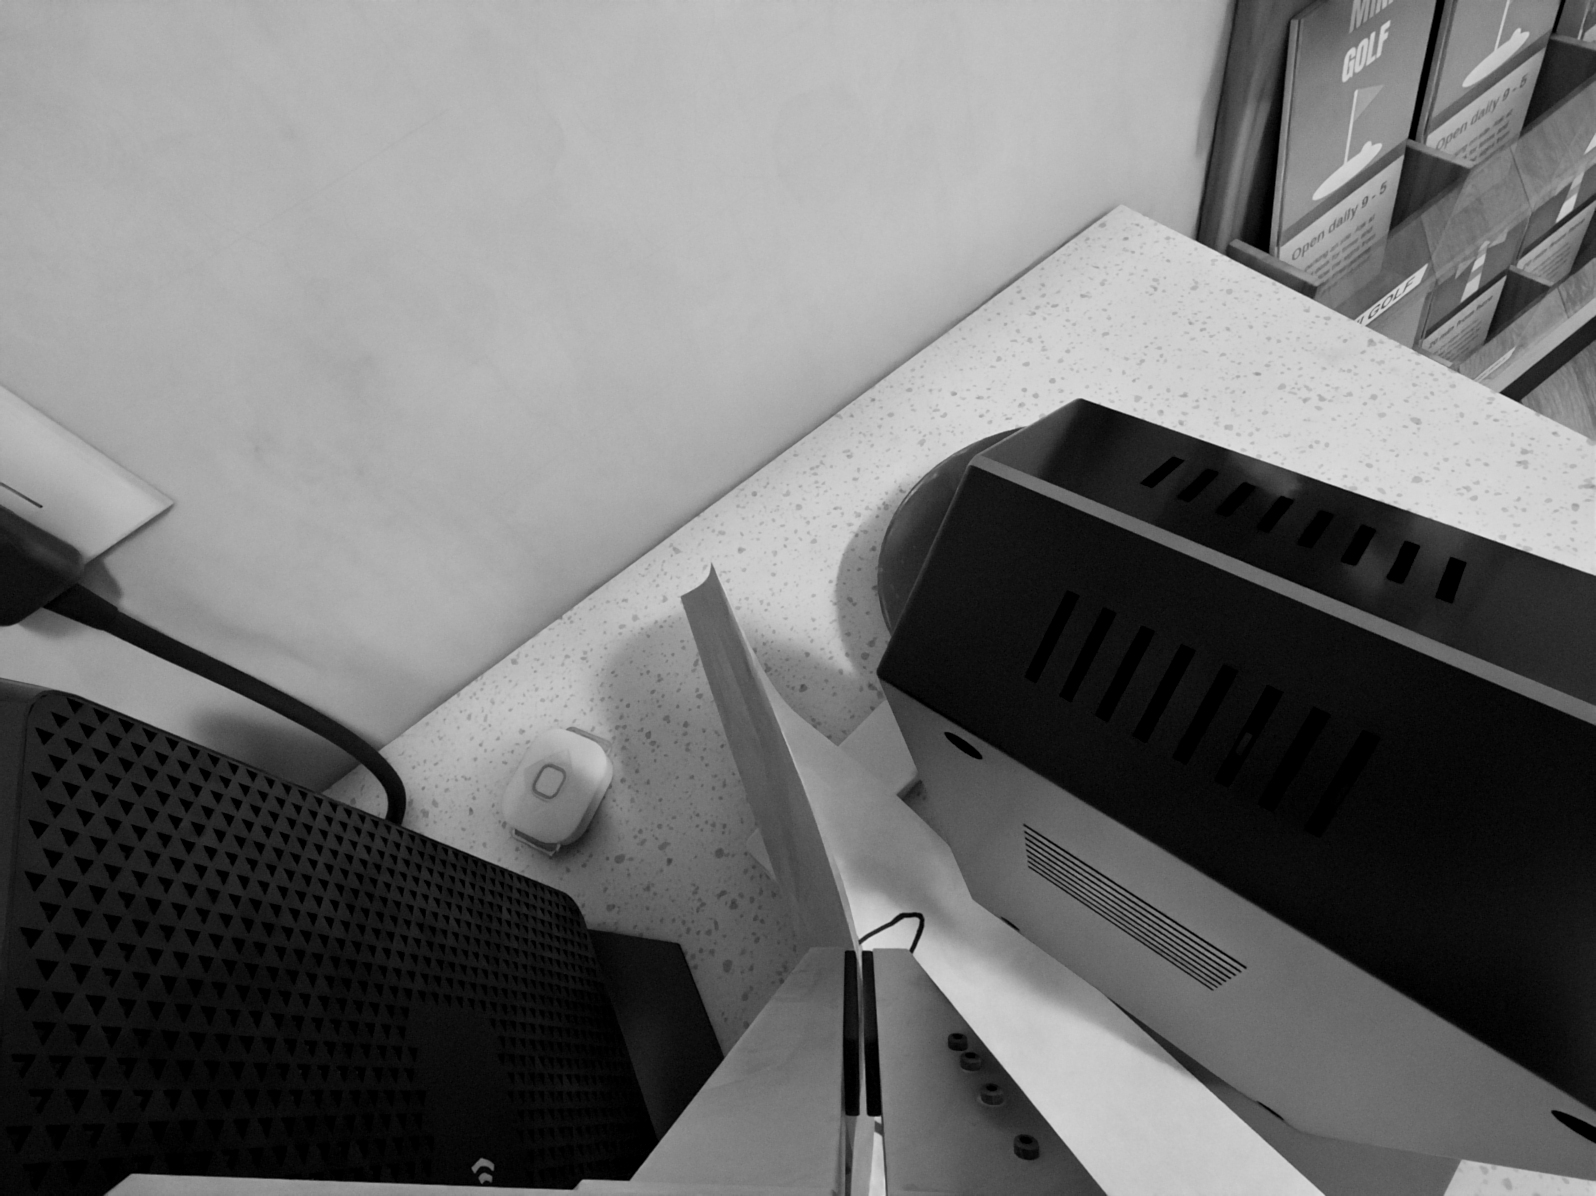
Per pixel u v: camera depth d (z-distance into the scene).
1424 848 0.090
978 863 0.205
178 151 0.225
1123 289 0.416
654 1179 0.087
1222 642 0.101
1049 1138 0.092
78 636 0.294
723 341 0.366
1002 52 0.349
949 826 0.190
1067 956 0.234
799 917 0.247
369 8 0.227
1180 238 0.422
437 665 0.397
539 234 0.292
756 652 0.373
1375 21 0.430
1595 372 1.249
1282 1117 0.215
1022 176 0.401
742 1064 0.110
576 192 0.290
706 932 0.319
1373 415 0.346
